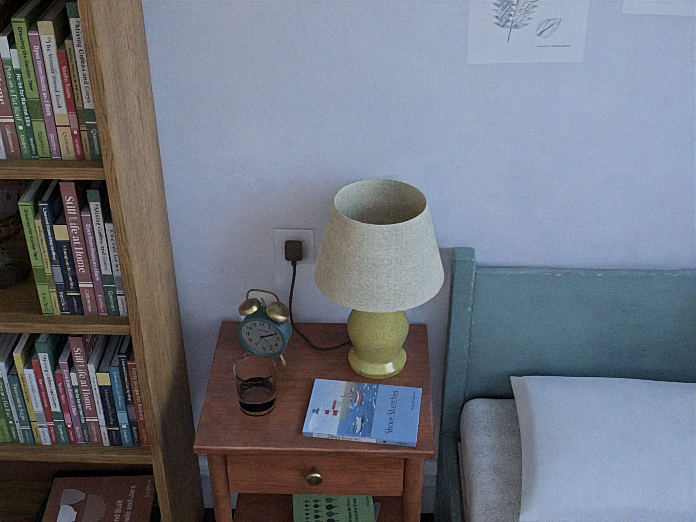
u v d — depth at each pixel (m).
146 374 1.753
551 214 1.900
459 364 2.034
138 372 1.751
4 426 1.884
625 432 1.783
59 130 1.518
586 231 1.920
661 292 1.927
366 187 1.803
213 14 1.690
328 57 1.729
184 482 2.108
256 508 2.139
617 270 1.915
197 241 1.962
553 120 1.786
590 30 1.686
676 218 1.897
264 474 1.794
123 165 1.552
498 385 2.078
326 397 1.819
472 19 1.680
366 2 1.670
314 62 1.736
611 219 1.902
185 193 1.898
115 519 2.142
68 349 1.818
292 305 2.046
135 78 1.620
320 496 2.123
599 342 2.003
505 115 1.783
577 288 1.927
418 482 1.795
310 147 1.833
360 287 1.697
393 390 1.835
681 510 1.665
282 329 1.864
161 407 1.864
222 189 1.891
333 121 1.801
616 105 1.765
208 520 2.348
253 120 1.804
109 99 1.463
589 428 1.800
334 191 1.886
